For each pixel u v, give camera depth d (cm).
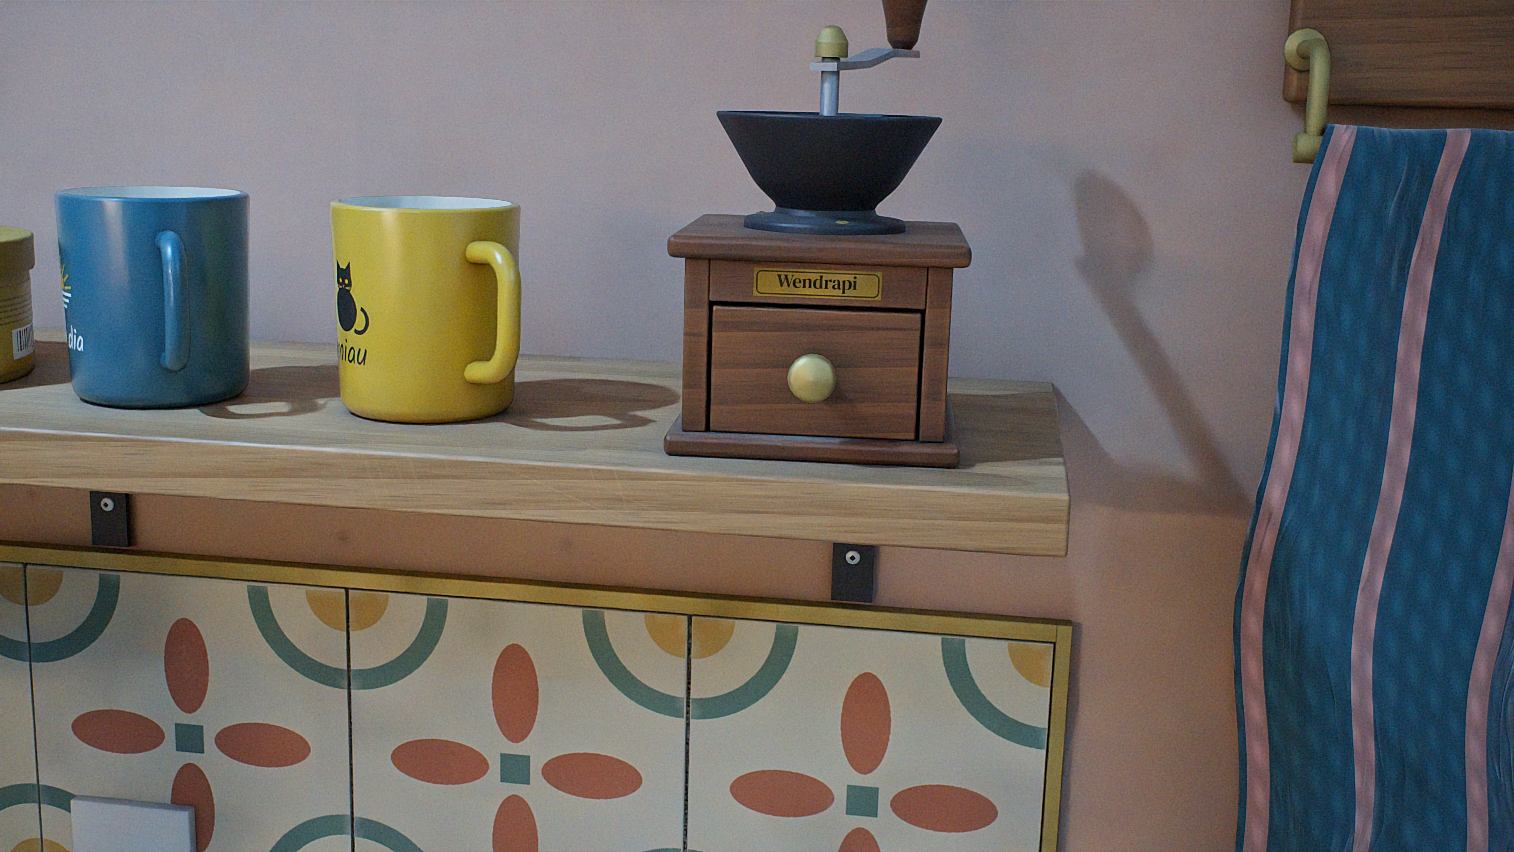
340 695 93.7
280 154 88.9
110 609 94.9
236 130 89.0
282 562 93.2
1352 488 74.9
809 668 88.9
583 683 91.1
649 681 90.5
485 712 92.4
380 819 94.8
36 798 98.2
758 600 88.8
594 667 90.8
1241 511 84.6
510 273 66.4
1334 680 76.6
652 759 91.4
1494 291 72.4
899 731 88.8
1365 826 78.1
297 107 88.2
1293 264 74.8
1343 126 73.5
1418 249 73.9
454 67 86.5
